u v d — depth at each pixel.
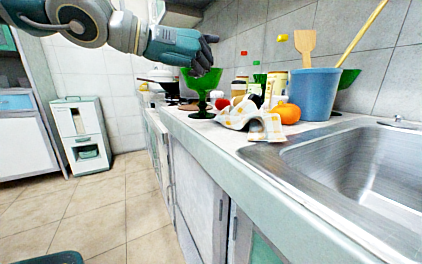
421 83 0.402
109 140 1.912
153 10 1.534
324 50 0.581
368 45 0.477
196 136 0.305
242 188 0.191
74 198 1.246
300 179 0.163
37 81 1.243
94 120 1.451
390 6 0.428
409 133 0.330
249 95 0.499
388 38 0.440
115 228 0.993
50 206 1.165
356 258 0.095
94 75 1.662
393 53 0.436
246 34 0.916
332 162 0.337
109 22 0.221
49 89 1.418
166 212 1.115
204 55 0.303
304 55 0.477
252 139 0.271
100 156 1.561
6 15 0.191
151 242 0.907
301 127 0.359
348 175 0.401
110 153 1.875
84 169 1.527
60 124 1.340
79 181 1.458
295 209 0.129
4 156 1.220
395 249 0.094
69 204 1.185
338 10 0.527
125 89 1.838
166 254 0.844
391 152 0.355
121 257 0.829
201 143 0.286
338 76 0.377
